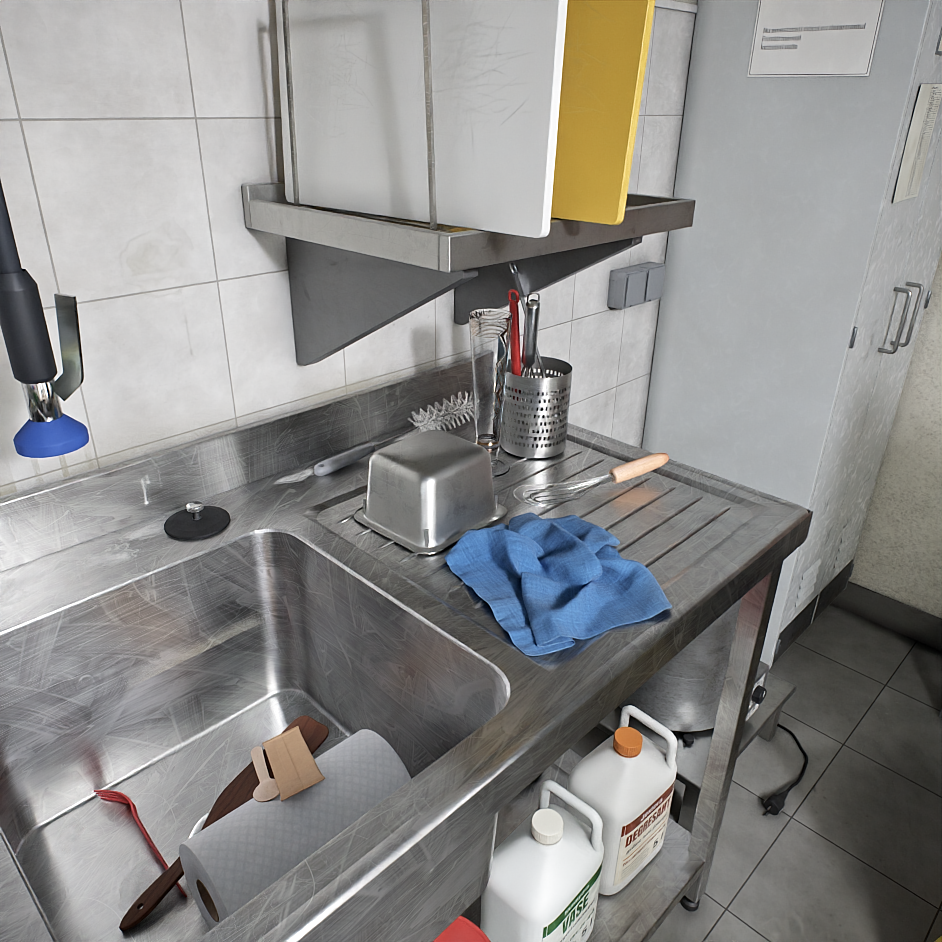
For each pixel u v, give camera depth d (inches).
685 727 65.11
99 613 34.86
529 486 45.30
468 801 24.87
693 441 74.70
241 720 42.02
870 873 60.92
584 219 32.98
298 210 36.11
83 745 36.22
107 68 33.05
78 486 37.41
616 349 69.96
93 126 33.40
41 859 34.19
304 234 36.36
